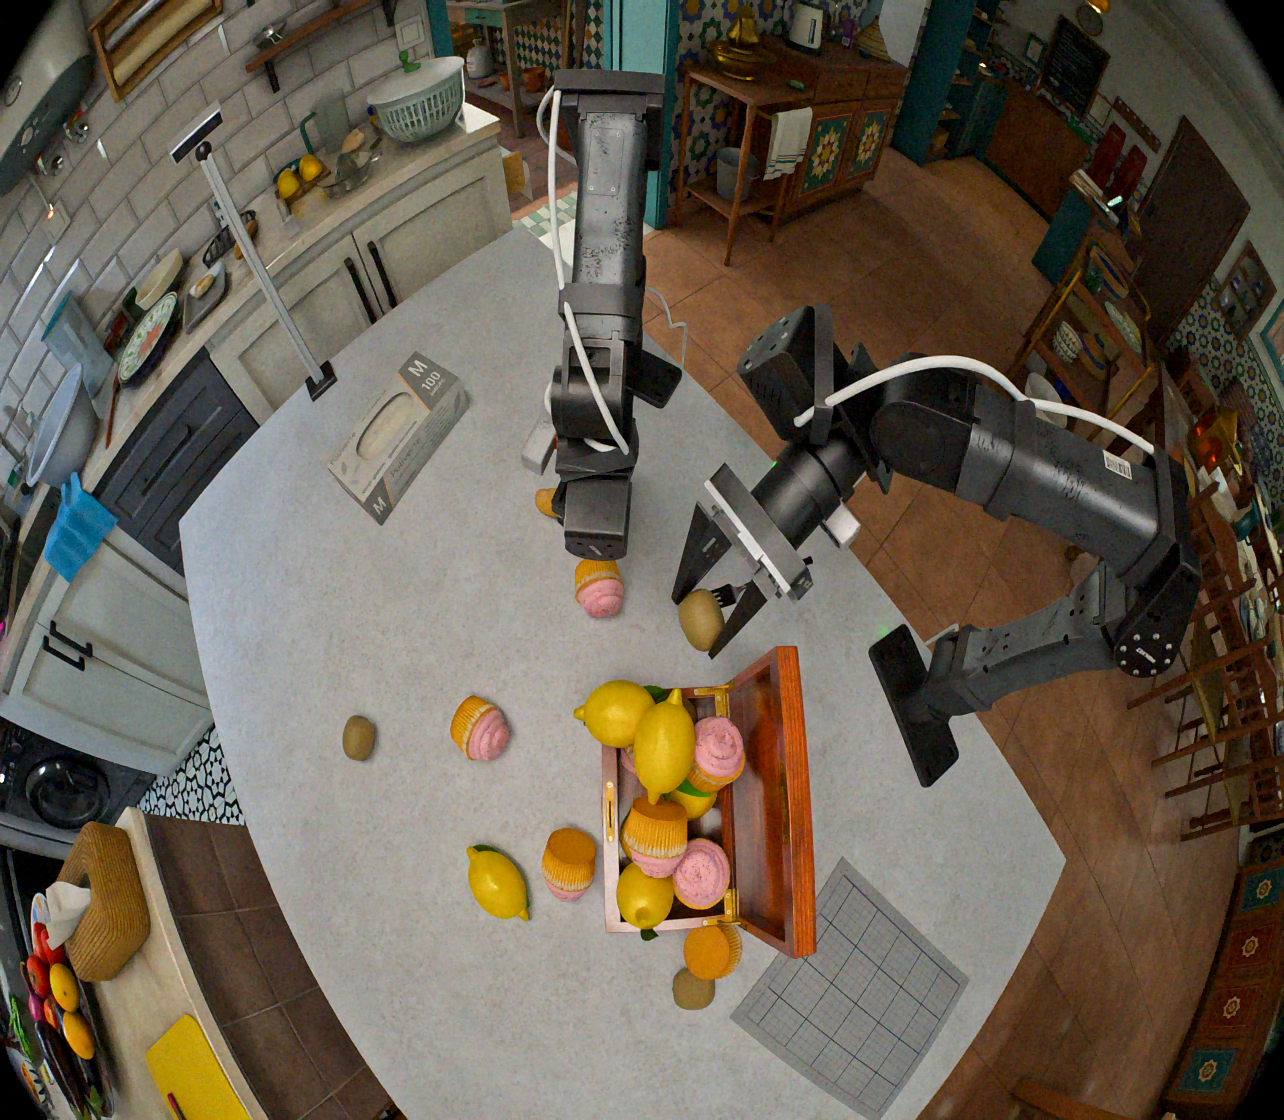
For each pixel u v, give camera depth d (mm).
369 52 765
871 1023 414
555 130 298
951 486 280
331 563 610
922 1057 386
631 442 395
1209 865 910
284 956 504
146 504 672
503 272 826
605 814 454
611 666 576
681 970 438
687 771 409
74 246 364
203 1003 266
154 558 761
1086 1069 722
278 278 710
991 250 2422
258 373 795
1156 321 2381
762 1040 416
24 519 456
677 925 416
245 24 436
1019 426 227
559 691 563
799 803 337
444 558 618
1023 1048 864
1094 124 1914
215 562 602
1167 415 978
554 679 568
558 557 623
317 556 613
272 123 703
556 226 323
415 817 501
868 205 2390
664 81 290
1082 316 1585
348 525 632
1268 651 568
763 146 1873
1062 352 1253
